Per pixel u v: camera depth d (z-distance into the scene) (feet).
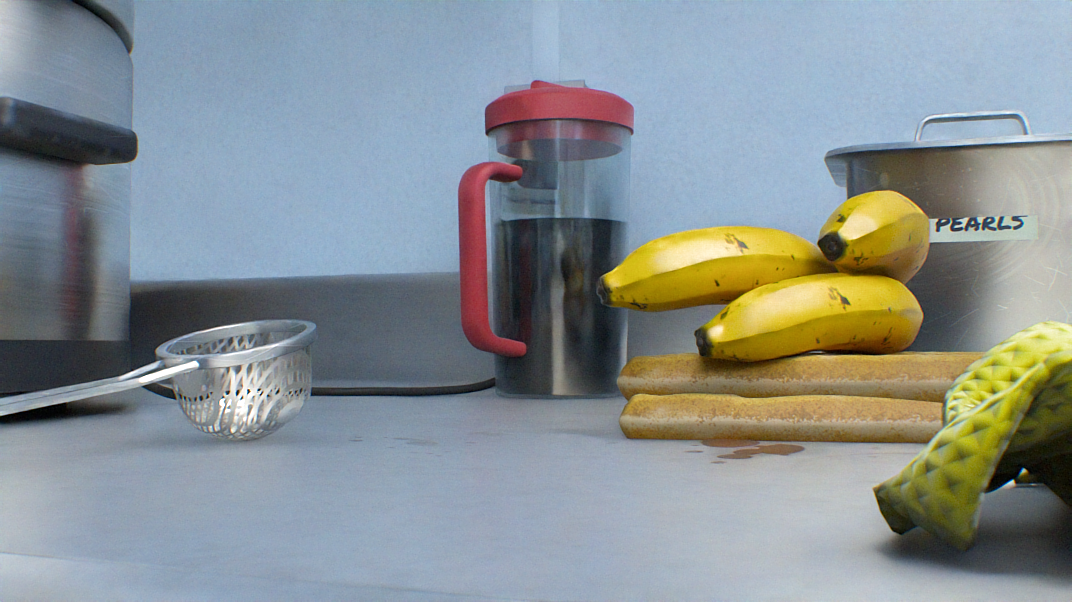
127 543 0.664
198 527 0.724
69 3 1.760
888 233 1.411
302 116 3.367
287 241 3.369
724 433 1.362
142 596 0.572
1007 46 2.687
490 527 0.727
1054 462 0.647
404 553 0.636
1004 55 2.689
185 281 3.339
